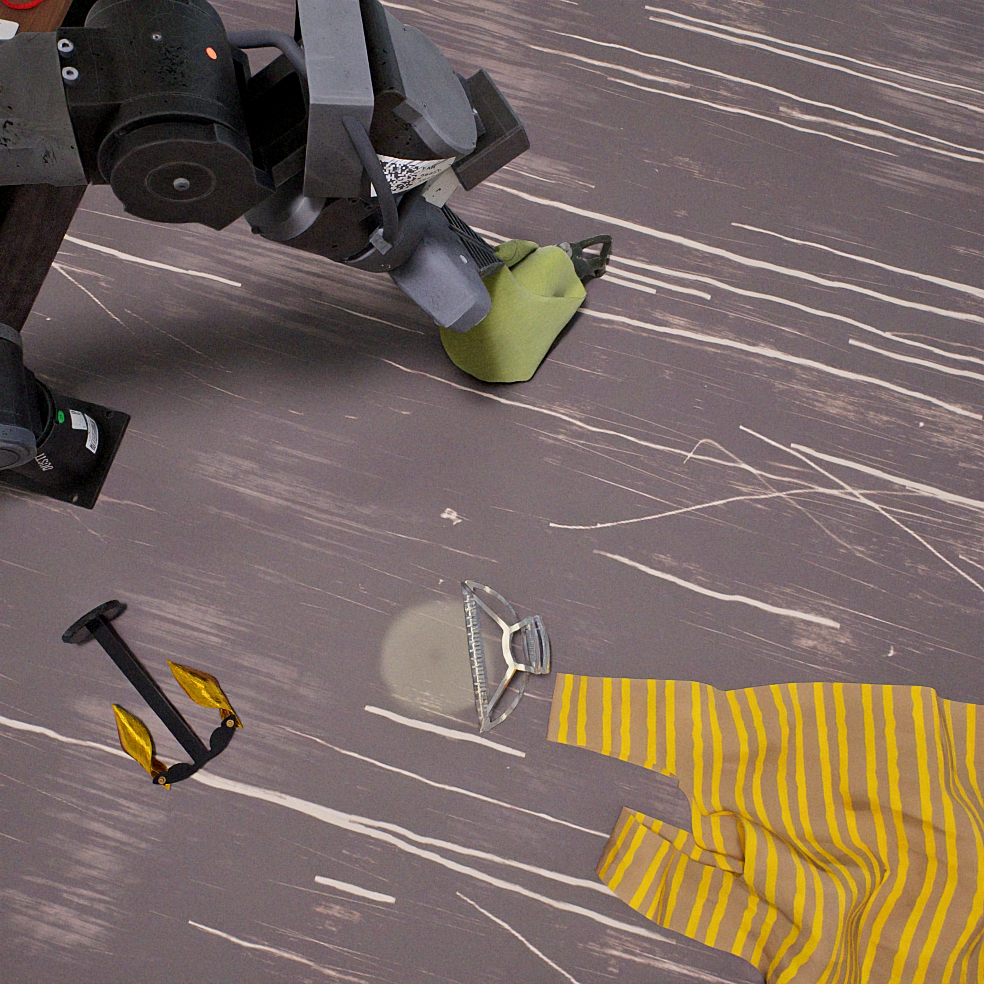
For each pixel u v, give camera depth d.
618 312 0.701
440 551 0.658
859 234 0.718
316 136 0.347
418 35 0.378
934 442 0.679
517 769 0.624
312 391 0.685
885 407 0.685
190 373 0.688
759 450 0.677
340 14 0.343
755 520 0.665
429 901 0.605
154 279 0.705
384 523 0.663
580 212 0.721
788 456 0.676
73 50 0.318
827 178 0.729
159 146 0.320
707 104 0.744
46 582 0.652
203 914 0.602
